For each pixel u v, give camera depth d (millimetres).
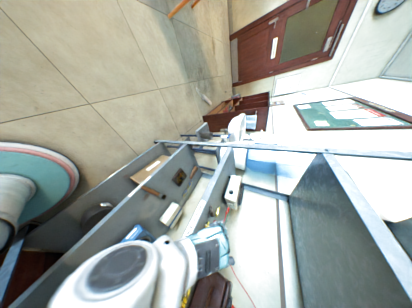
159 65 949
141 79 827
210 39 1673
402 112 962
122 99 732
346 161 735
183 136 1288
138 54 787
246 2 1968
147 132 922
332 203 281
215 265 118
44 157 428
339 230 249
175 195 692
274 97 2653
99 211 535
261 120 1311
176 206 633
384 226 188
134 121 818
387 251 166
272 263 449
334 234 262
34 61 441
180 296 80
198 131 805
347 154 347
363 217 204
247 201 694
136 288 57
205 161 1196
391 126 852
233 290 420
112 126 700
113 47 658
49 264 484
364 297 183
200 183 940
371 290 174
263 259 466
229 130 1025
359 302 189
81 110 572
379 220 195
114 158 730
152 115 946
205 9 1461
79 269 62
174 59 1090
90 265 65
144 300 58
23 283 379
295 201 520
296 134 1144
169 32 1000
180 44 1138
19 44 410
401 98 1162
